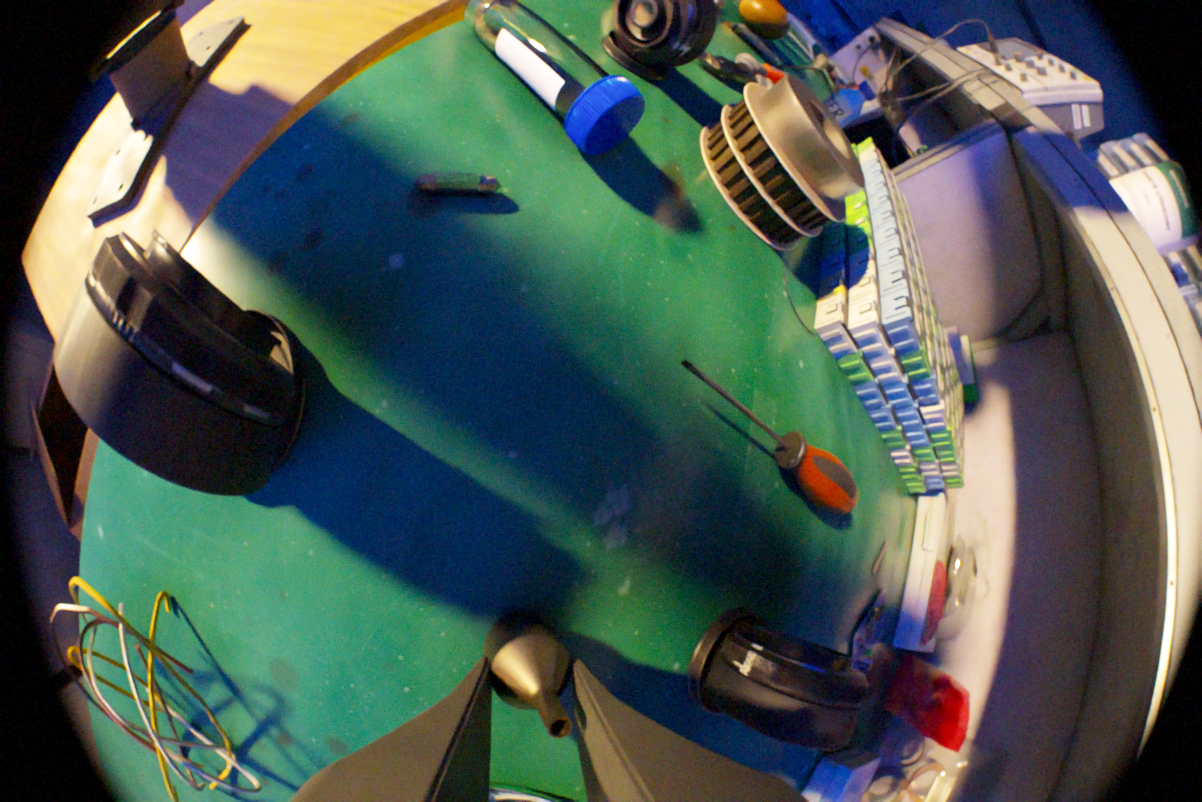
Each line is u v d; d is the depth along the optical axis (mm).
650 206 150
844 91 294
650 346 138
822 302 207
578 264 128
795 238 193
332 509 80
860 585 208
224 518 59
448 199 107
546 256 122
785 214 169
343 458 83
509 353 112
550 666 80
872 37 606
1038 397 259
